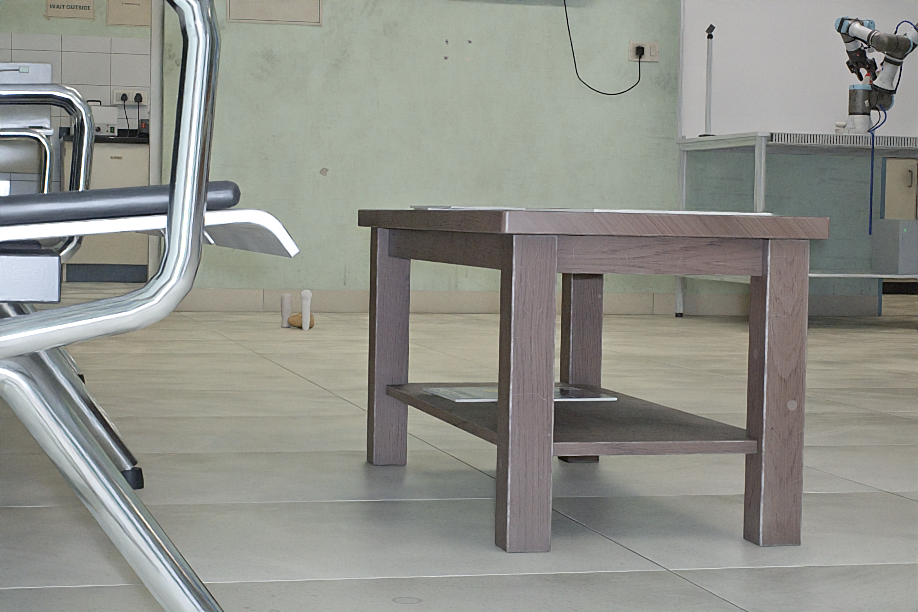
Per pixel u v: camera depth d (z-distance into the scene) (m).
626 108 8.596
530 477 2.427
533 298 2.416
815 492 3.036
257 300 8.217
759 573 2.321
